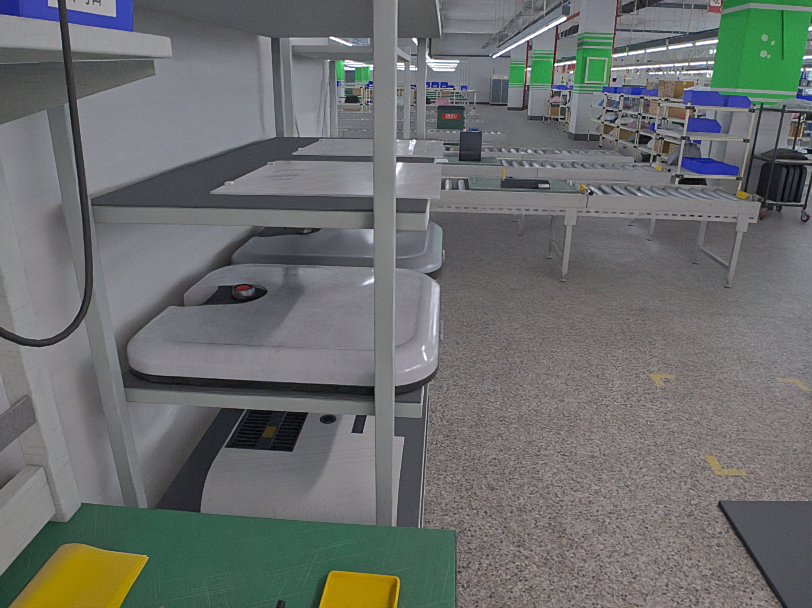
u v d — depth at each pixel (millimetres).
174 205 865
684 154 6648
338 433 1259
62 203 907
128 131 1095
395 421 1479
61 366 920
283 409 976
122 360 1108
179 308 1158
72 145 812
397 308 1166
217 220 865
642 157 10811
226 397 975
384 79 749
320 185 1009
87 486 998
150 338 1020
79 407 972
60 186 830
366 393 971
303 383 973
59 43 389
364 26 1422
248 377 975
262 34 1673
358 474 1129
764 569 1637
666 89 9530
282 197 925
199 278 1463
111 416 970
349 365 965
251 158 1382
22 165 810
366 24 1371
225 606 675
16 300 685
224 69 1562
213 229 1541
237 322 1078
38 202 850
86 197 331
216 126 1529
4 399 791
